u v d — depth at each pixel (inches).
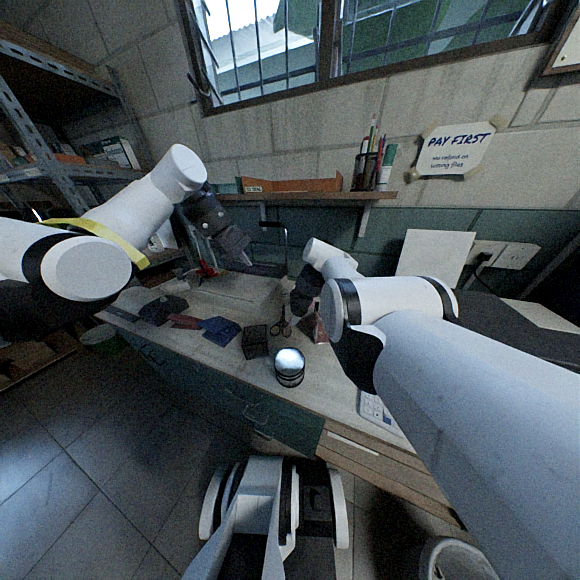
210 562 9.02
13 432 35.69
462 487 2.40
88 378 46.68
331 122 20.66
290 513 13.79
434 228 22.88
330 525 21.19
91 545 23.83
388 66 17.16
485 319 15.14
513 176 17.77
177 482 29.38
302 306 18.59
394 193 14.83
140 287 30.15
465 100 16.20
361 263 29.49
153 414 38.77
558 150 15.83
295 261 34.36
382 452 18.16
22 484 29.02
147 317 23.25
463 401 2.65
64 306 6.02
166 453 32.78
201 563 8.96
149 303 24.99
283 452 32.79
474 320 15.04
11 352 46.32
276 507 12.15
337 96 19.22
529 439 1.98
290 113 21.60
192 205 12.56
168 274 49.18
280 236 32.41
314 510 22.05
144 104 27.72
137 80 26.02
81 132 35.92
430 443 2.95
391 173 21.33
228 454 32.61
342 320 5.62
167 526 25.33
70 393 43.06
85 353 52.54
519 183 17.89
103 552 23.35
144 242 9.70
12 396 42.37
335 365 18.44
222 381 22.50
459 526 23.26
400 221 23.88
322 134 21.62
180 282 32.80
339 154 22.16
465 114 16.67
